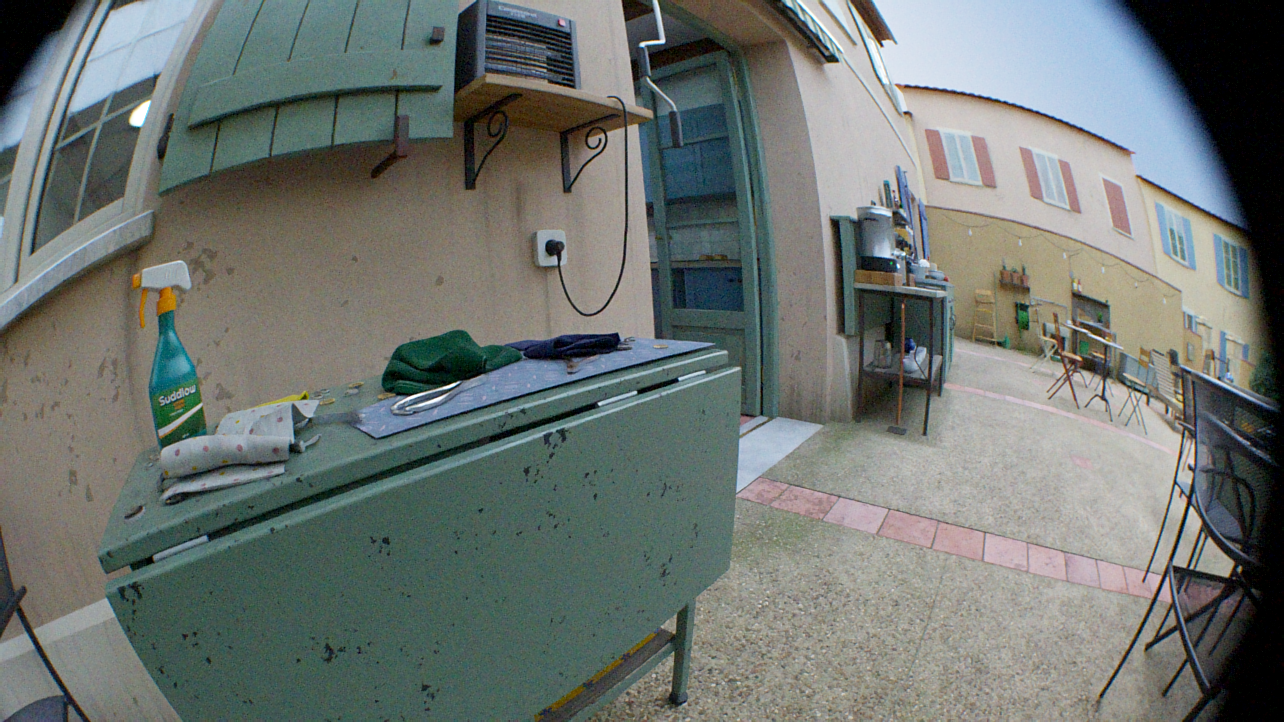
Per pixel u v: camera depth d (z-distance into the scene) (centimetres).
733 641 107.4
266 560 27.0
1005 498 143.6
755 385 267.5
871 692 80.6
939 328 288.7
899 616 101.9
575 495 48.4
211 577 23.5
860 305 232.4
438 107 64.3
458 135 80.0
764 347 262.0
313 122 50.7
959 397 290.1
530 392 49.2
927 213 607.8
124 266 37.1
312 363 71.2
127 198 37.9
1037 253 452.8
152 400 33.8
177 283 34.5
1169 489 71.0
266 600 27.1
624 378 53.8
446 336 60.6
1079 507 115.2
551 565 47.9
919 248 571.0
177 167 35.4
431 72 59.2
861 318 234.4
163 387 34.5
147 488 27.5
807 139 203.2
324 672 31.0
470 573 40.8
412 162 75.1
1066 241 382.8
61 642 19.6
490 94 66.9
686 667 86.7
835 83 241.4
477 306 93.2
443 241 84.5
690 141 246.4
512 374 57.3
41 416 23.7
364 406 48.6
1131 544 70.2
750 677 94.7
